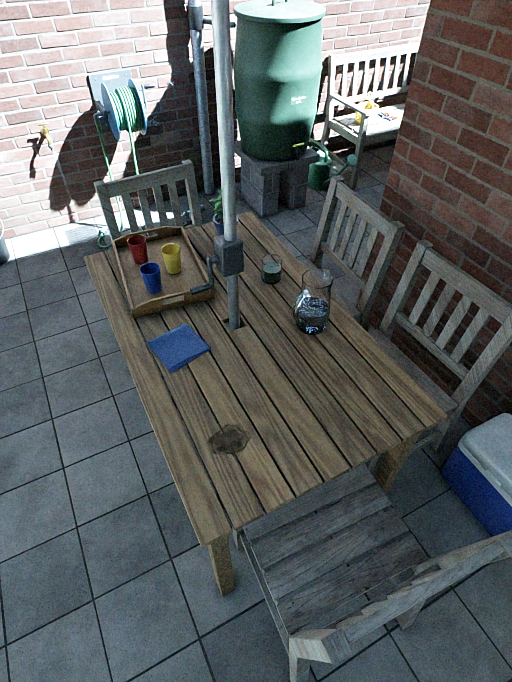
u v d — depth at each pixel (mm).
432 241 1927
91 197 3261
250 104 2799
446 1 1497
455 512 1814
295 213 3421
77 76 2712
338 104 3614
